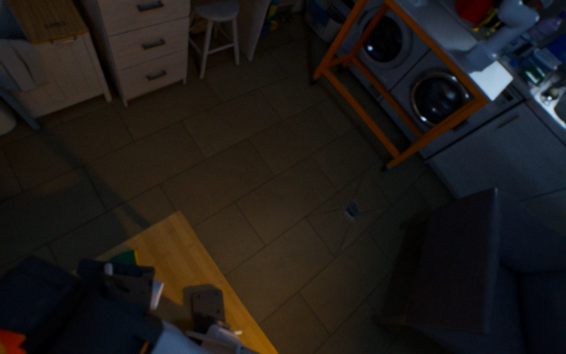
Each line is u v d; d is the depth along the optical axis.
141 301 0.228
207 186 1.552
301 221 1.635
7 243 1.144
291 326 1.374
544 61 1.374
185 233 0.661
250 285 1.402
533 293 1.247
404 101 2.056
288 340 1.341
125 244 0.609
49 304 0.205
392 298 1.601
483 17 1.520
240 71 1.967
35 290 0.203
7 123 1.301
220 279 0.642
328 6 2.454
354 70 2.285
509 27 1.145
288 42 2.254
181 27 1.329
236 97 1.863
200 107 1.746
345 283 1.556
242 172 1.651
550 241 1.207
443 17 1.408
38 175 1.294
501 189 1.724
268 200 1.627
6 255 1.126
